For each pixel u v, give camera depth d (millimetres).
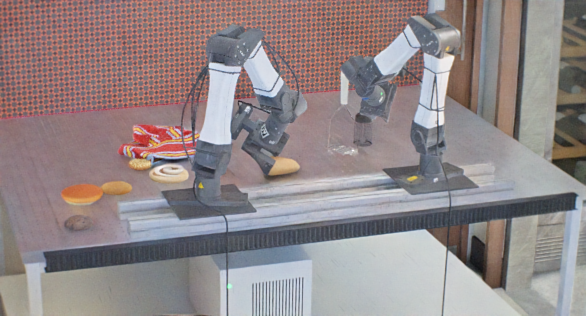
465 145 3734
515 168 3549
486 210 3278
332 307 3874
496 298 3947
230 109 3101
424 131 3268
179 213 3058
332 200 3176
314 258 4227
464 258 4690
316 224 3138
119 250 2977
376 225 3185
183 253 3031
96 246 2979
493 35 4421
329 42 4185
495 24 4397
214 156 3079
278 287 3576
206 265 3646
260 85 3209
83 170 3469
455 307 3883
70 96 3953
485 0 4448
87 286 3977
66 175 3430
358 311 3850
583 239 4663
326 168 3521
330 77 4228
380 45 4249
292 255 3606
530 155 3659
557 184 3430
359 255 4256
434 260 4225
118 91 4001
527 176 3487
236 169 3500
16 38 3833
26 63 3870
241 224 3104
